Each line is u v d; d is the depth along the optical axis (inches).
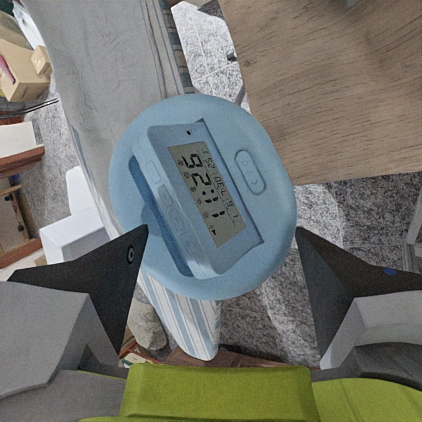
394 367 2.41
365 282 3.13
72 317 2.60
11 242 124.23
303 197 46.56
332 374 2.57
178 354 71.80
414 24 7.25
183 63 13.37
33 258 86.04
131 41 13.78
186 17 45.91
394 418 2.16
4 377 2.07
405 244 34.25
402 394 2.29
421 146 7.98
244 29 9.94
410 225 34.12
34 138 89.20
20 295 2.77
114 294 3.66
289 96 10.04
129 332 97.11
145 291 22.24
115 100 15.98
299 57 9.30
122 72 14.39
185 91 13.50
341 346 2.96
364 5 7.57
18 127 83.36
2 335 2.35
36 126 89.37
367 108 8.67
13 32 75.09
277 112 10.51
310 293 4.31
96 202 21.58
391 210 39.15
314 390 2.28
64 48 16.76
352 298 2.93
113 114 16.59
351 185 41.53
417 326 2.45
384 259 42.17
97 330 3.07
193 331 20.47
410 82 7.56
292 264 52.55
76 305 2.75
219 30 43.82
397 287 2.98
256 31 9.73
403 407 2.23
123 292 4.01
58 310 2.66
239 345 70.25
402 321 2.44
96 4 14.31
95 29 15.06
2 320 2.48
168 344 91.01
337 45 8.35
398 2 7.30
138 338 88.71
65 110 17.14
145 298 87.99
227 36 43.55
